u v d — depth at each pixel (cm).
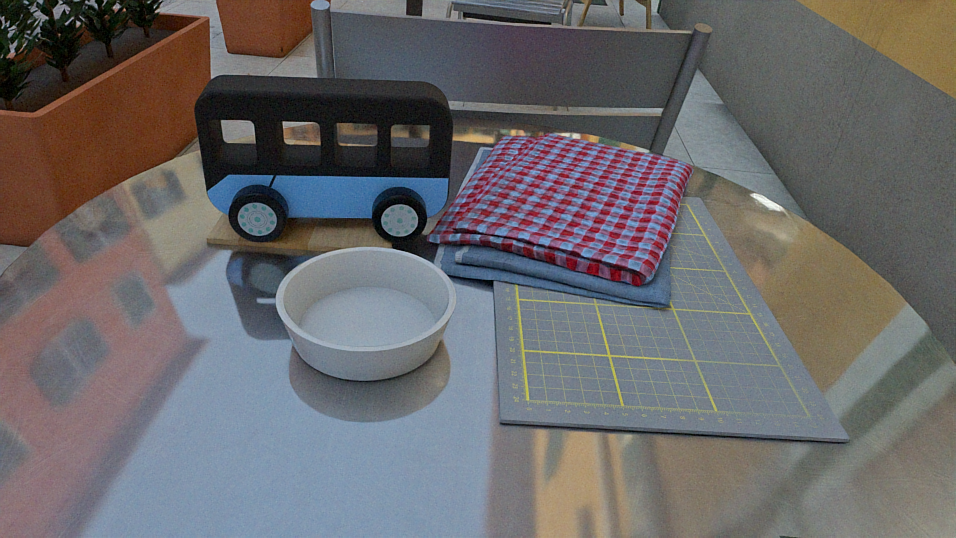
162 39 225.9
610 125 73.0
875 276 48.9
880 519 30.8
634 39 65.1
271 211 44.7
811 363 40.0
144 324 38.7
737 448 33.8
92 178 178.2
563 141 62.5
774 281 47.3
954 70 156.7
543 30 63.6
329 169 45.3
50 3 169.8
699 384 37.2
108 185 186.8
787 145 242.6
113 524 27.8
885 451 34.4
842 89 207.5
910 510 31.3
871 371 39.7
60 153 162.5
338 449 32.0
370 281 42.4
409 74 67.2
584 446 33.2
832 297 46.1
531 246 45.6
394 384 36.0
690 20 388.7
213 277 43.0
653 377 37.4
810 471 32.9
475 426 33.9
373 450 32.1
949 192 154.2
